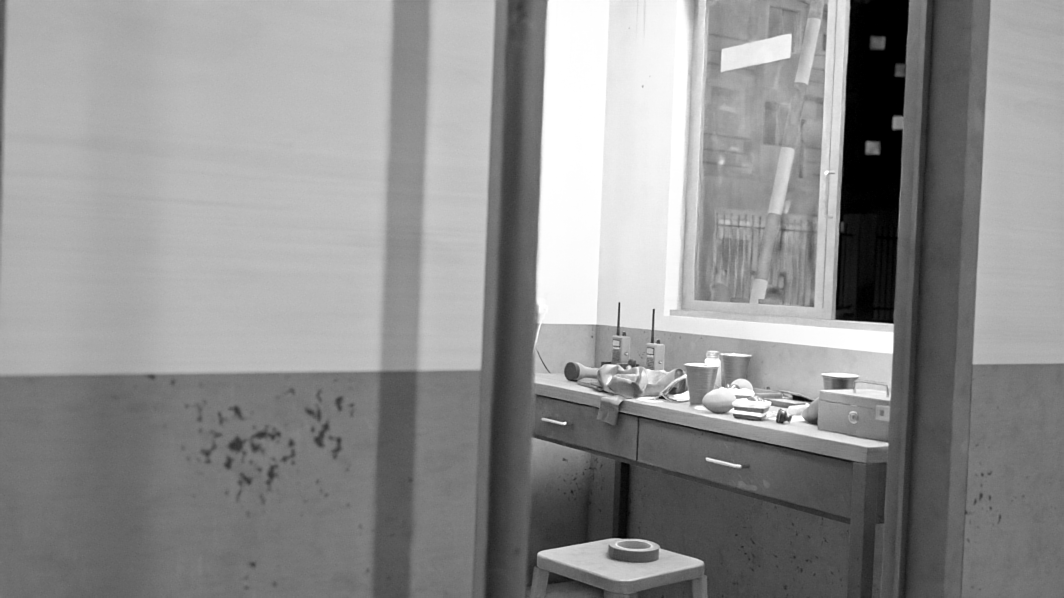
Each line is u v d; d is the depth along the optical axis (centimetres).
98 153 102.1
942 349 168.1
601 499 385.0
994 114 168.2
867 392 240.4
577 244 384.3
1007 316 172.0
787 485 237.0
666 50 358.8
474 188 122.6
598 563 237.8
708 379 269.6
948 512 166.8
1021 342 174.1
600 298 387.9
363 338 116.5
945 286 167.9
